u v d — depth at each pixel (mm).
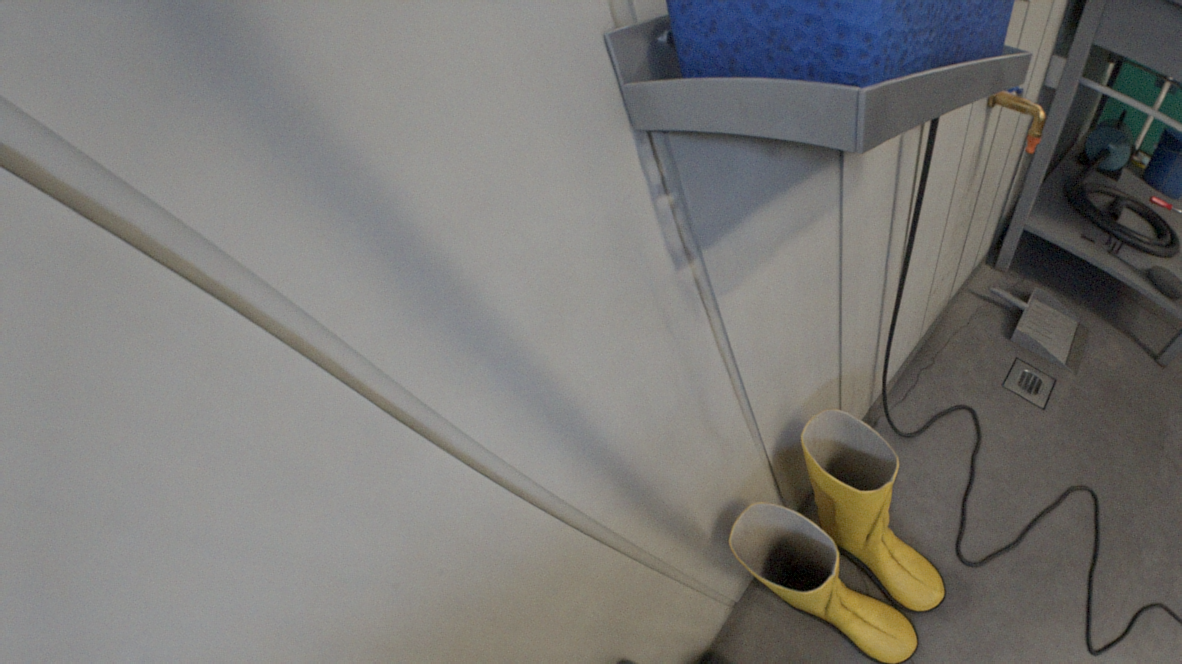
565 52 74
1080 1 390
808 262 349
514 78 68
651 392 270
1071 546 838
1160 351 1021
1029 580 812
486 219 100
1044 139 665
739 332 325
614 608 364
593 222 148
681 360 280
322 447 79
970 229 769
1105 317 1080
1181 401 994
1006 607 794
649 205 170
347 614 108
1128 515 867
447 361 121
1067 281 1123
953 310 1037
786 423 525
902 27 83
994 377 967
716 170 190
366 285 71
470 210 91
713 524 485
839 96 91
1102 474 897
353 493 99
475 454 162
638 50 94
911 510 849
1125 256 910
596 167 127
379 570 122
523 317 147
